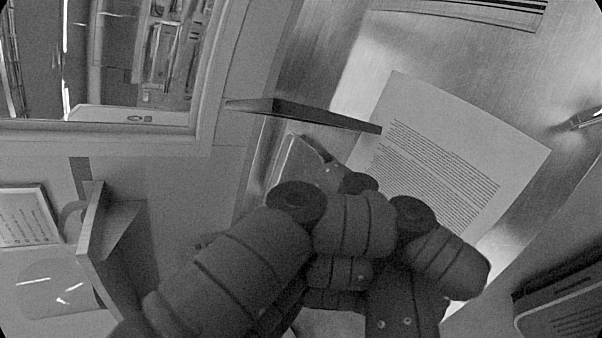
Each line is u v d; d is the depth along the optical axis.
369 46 0.392
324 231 0.084
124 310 0.440
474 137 0.251
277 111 0.237
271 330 0.082
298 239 0.077
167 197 0.597
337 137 0.475
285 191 0.095
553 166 0.167
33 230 0.346
